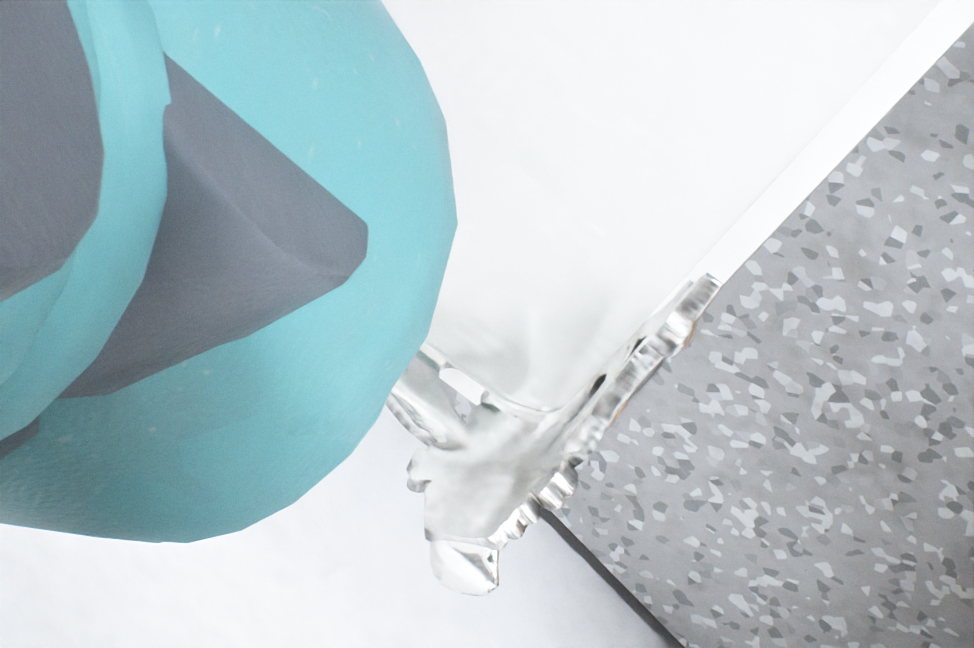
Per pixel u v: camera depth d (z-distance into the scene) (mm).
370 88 92
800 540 403
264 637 395
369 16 94
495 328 278
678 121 245
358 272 91
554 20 243
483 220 267
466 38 250
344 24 92
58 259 63
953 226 344
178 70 81
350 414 96
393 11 253
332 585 406
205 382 89
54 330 75
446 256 98
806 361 375
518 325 276
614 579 443
